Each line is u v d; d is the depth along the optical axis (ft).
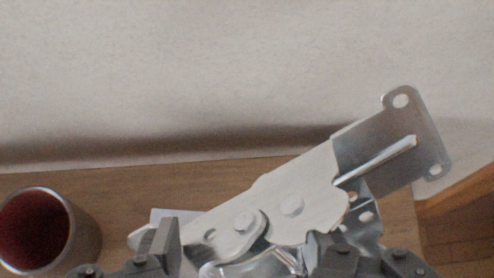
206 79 1.233
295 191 0.591
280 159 1.507
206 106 1.404
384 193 0.700
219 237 0.600
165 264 0.509
